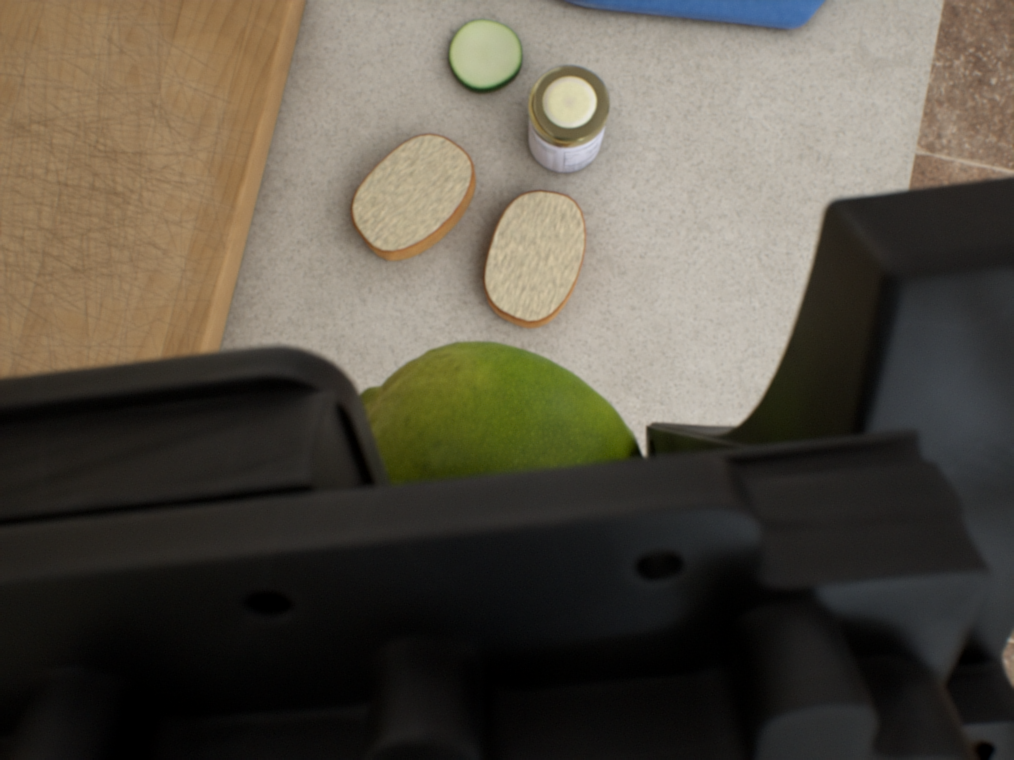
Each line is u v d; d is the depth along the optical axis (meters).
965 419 0.058
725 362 0.458
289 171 0.479
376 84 0.485
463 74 0.475
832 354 0.060
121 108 0.464
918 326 0.052
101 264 0.452
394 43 0.488
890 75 0.477
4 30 0.472
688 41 0.483
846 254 0.055
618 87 0.480
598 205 0.472
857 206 0.055
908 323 0.052
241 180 0.456
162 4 0.471
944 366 0.054
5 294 0.451
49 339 0.448
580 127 0.423
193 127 0.461
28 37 0.471
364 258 0.471
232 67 0.465
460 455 0.145
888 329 0.052
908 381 0.055
